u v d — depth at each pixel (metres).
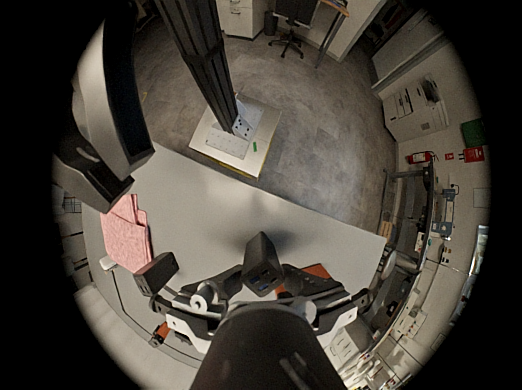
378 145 1.181
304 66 1.008
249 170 0.426
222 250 0.165
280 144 0.934
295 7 0.392
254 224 0.175
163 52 0.687
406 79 0.605
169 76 0.741
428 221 0.418
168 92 0.751
